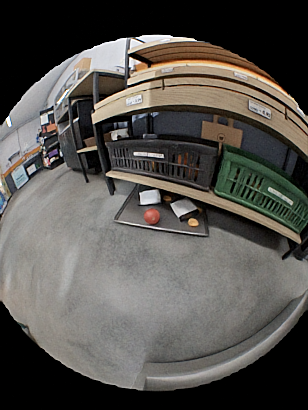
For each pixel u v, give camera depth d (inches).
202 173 14.11
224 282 11.70
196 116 22.08
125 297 11.16
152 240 17.77
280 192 8.17
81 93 12.88
